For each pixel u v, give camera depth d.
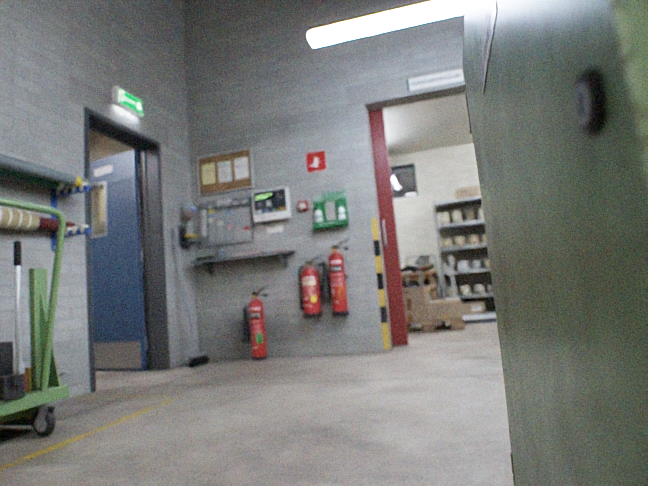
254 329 4.119
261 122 4.515
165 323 3.974
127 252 4.116
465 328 5.303
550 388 0.348
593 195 0.201
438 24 4.103
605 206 0.188
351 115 4.257
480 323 5.748
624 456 0.194
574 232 0.238
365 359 3.604
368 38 4.281
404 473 1.299
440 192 8.367
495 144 0.500
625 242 0.171
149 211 4.129
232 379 3.189
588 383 0.242
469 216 7.852
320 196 4.260
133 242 4.094
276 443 1.681
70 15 3.261
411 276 7.904
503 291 0.592
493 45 0.422
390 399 2.212
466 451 1.423
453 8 2.828
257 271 4.378
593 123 0.180
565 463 0.317
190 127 4.745
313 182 4.301
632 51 0.151
